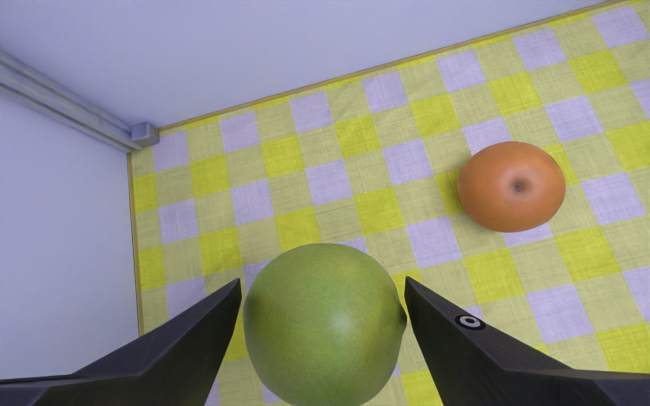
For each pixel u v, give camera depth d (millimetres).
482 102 274
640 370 214
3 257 177
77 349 206
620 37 272
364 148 277
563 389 51
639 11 275
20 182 197
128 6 181
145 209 290
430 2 232
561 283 233
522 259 240
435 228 254
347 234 261
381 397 230
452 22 260
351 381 95
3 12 168
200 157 295
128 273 269
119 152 297
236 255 269
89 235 239
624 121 255
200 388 88
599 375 51
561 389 51
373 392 102
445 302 97
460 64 285
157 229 284
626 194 242
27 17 173
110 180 275
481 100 274
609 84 264
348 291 102
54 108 221
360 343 97
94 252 239
